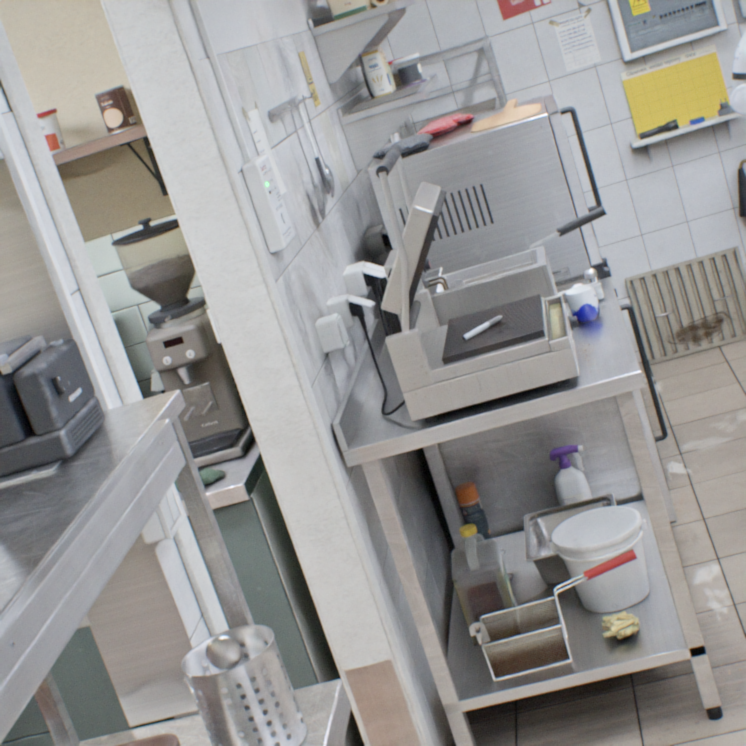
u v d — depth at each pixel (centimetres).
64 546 128.2
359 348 376.2
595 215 352.0
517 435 410.4
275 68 370.0
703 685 320.4
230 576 181.3
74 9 343.4
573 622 348.1
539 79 581.9
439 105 589.1
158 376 360.3
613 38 574.3
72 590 125.4
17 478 157.9
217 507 308.0
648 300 600.3
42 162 182.1
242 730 168.7
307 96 407.6
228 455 325.0
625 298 603.9
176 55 277.7
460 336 323.5
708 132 580.8
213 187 284.3
